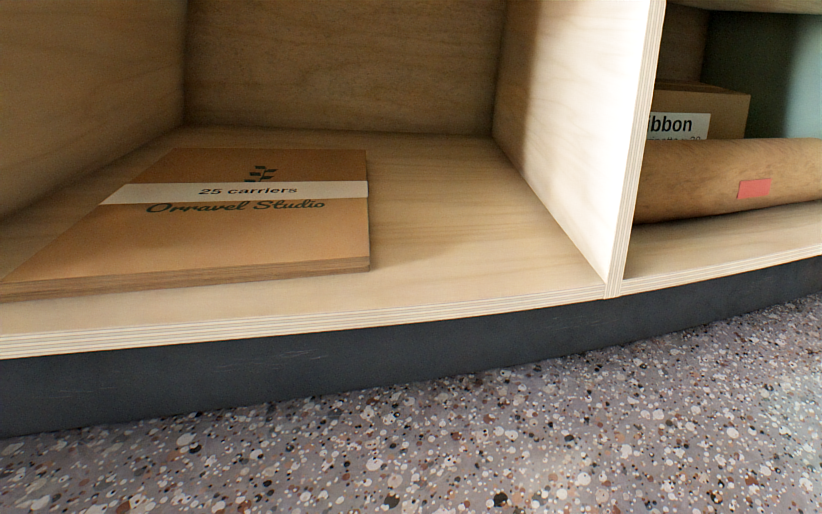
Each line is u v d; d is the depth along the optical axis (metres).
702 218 0.561
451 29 0.783
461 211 0.491
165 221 0.331
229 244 0.319
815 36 0.741
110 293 0.258
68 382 0.248
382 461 0.279
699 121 0.735
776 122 0.808
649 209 0.481
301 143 0.625
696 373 0.411
